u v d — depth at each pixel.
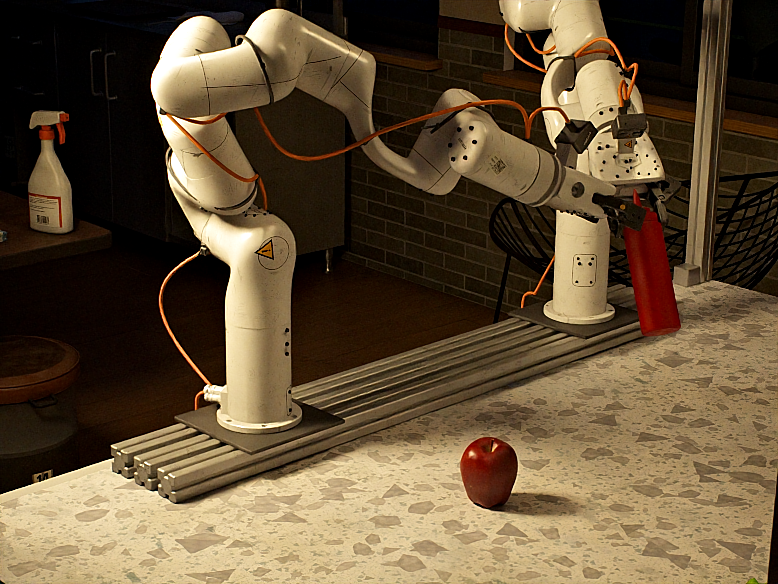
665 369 2.747
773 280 4.560
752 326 2.970
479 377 2.610
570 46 2.563
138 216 5.868
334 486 2.277
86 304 5.415
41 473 3.568
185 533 2.130
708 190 3.166
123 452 2.284
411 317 5.325
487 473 2.177
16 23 6.244
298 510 2.201
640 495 2.260
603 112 2.392
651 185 2.335
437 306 5.439
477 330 2.805
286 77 2.037
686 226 4.751
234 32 5.560
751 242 4.591
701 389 2.658
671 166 4.749
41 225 3.575
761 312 3.050
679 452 2.407
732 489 2.283
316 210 5.649
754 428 2.500
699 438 2.459
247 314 2.296
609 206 2.157
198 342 5.063
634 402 2.599
